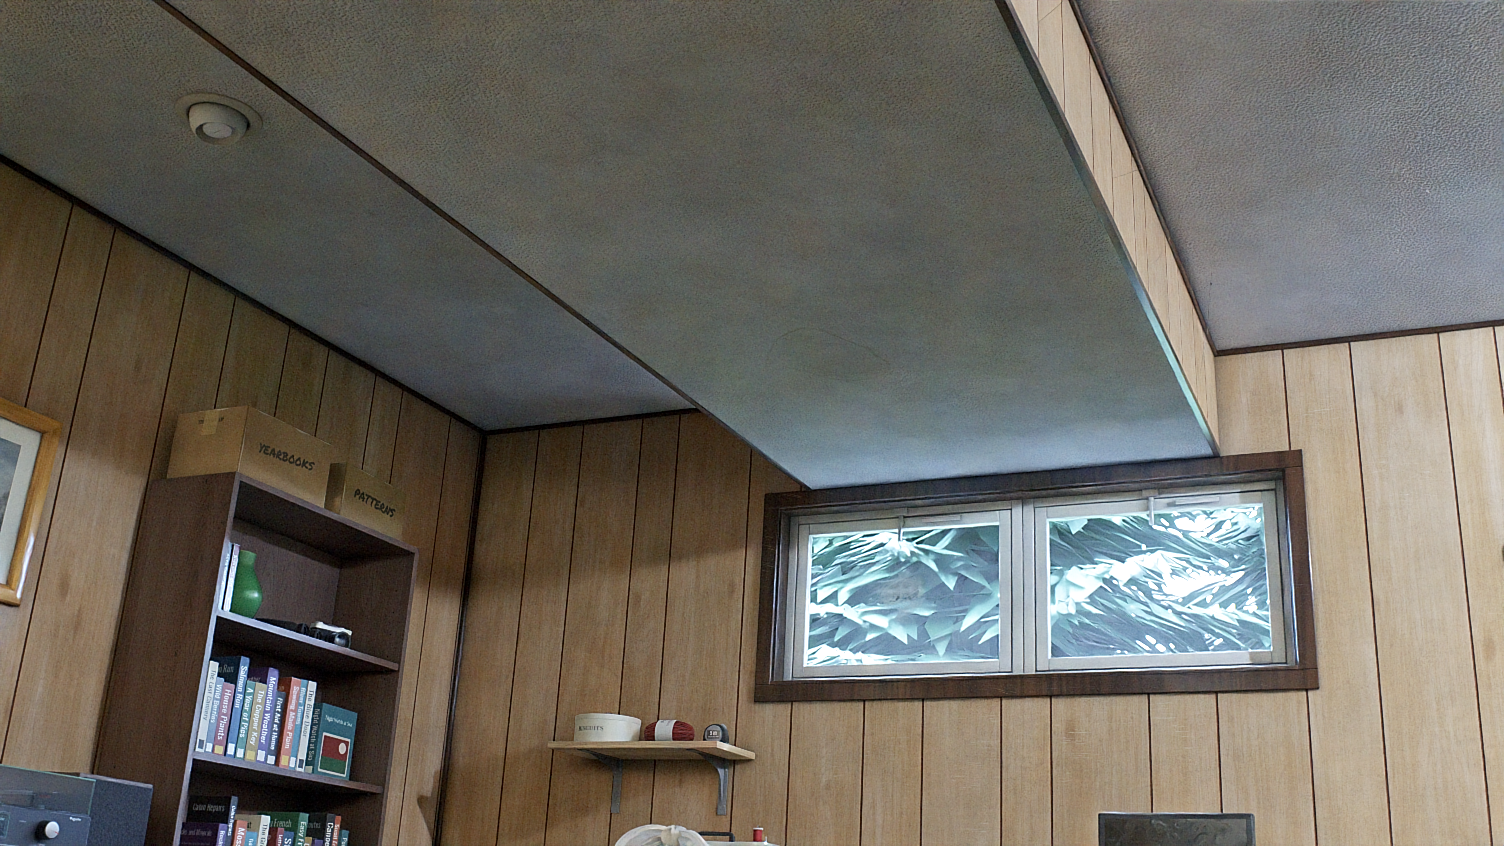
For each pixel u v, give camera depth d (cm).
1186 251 360.1
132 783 323.7
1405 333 395.4
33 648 340.2
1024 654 418.6
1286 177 323.7
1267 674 381.2
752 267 309.3
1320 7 265.6
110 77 309.8
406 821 458.0
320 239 379.5
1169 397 366.5
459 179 279.6
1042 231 287.0
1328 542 387.0
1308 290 376.6
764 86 243.9
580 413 495.2
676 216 289.4
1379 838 358.1
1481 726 356.9
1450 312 384.1
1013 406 378.3
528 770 465.6
